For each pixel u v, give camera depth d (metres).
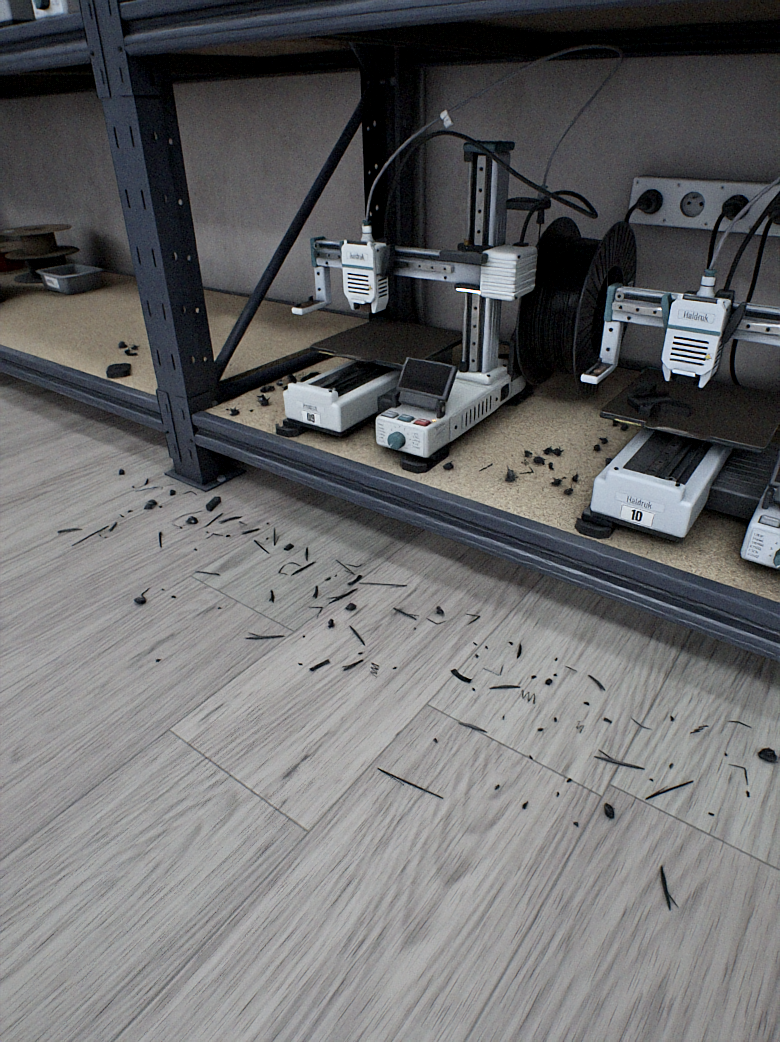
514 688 0.716
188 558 0.934
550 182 1.195
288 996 0.467
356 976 0.477
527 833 0.572
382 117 1.277
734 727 0.664
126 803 0.603
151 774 0.629
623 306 0.774
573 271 0.920
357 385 0.962
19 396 1.488
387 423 0.878
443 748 0.651
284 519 1.019
